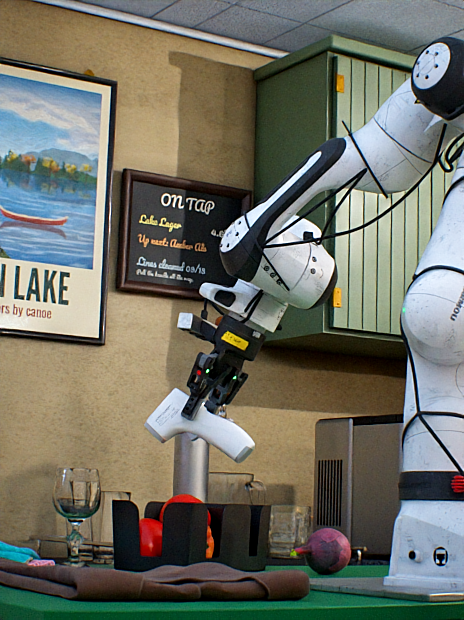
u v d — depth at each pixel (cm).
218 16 323.4
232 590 138.5
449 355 162.3
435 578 157.8
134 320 315.2
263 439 330.8
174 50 330.3
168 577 156.7
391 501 283.1
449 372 170.6
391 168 187.3
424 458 163.7
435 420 163.7
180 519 191.9
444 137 185.9
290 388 337.0
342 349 336.1
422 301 159.4
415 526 161.5
